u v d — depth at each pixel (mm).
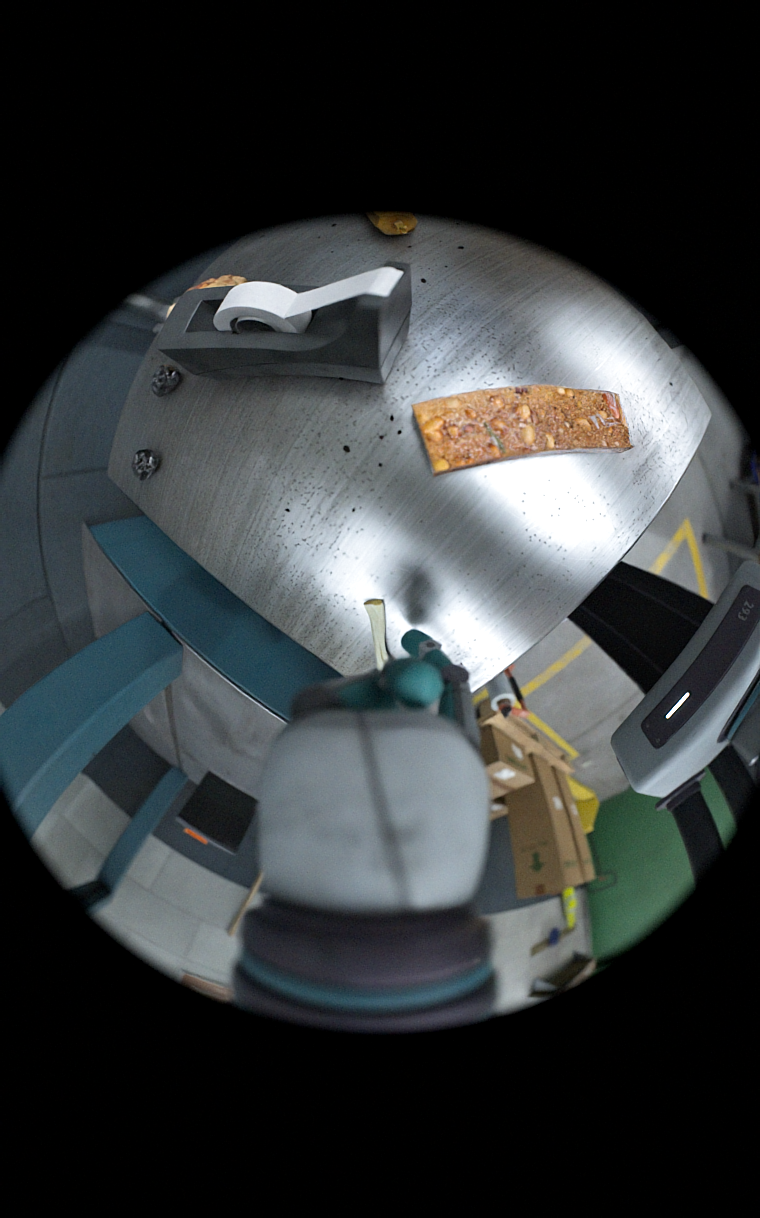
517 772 925
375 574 155
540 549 126
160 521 160
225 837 348
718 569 501
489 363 78
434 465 106
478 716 1282
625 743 143
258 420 114
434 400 89
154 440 121
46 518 108
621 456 82
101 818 301
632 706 1065
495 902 843
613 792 1672
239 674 258
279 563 162
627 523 101
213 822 360
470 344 74
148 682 184
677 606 215
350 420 110
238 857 572
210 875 444
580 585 130
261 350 64
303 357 72
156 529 299
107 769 447
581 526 113
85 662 124
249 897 428
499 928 648
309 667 344
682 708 92
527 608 146
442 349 79
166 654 205
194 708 302
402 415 105
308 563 159
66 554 176
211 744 360
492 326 62
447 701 93
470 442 97
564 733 1259
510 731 1114
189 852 466
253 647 300
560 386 67
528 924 682
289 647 346
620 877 803
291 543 154
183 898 299
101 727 120
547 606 142
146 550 261
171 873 352
